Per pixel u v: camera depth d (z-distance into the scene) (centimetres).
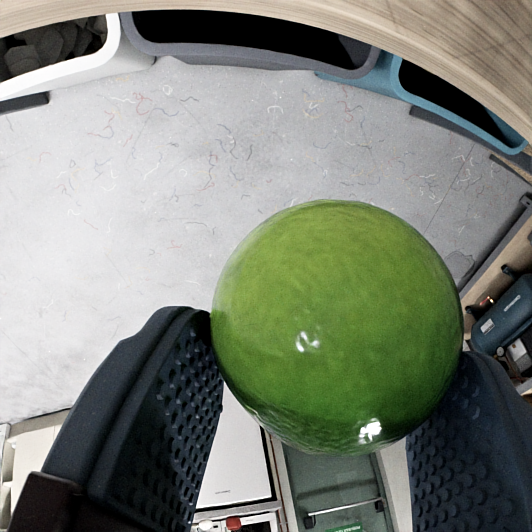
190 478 5.7
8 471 138.0
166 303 100.3
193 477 6.0
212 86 24.0
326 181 57.8
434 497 5.4
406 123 33.5
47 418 152.0
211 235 74.0
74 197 42.4
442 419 5.5
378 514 226.6
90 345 109.3
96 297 84.4
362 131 38.8
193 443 5.8
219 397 7.2
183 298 100.2
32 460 136.0
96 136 27.7
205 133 37.3
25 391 121.1
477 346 112.2
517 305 78.9
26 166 25.3
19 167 24.4
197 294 100.0
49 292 71.6
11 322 74.2
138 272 80.6
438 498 5.3
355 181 57.4
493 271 83.3
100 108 21.0
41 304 74.7
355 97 28.1
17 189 29.6
